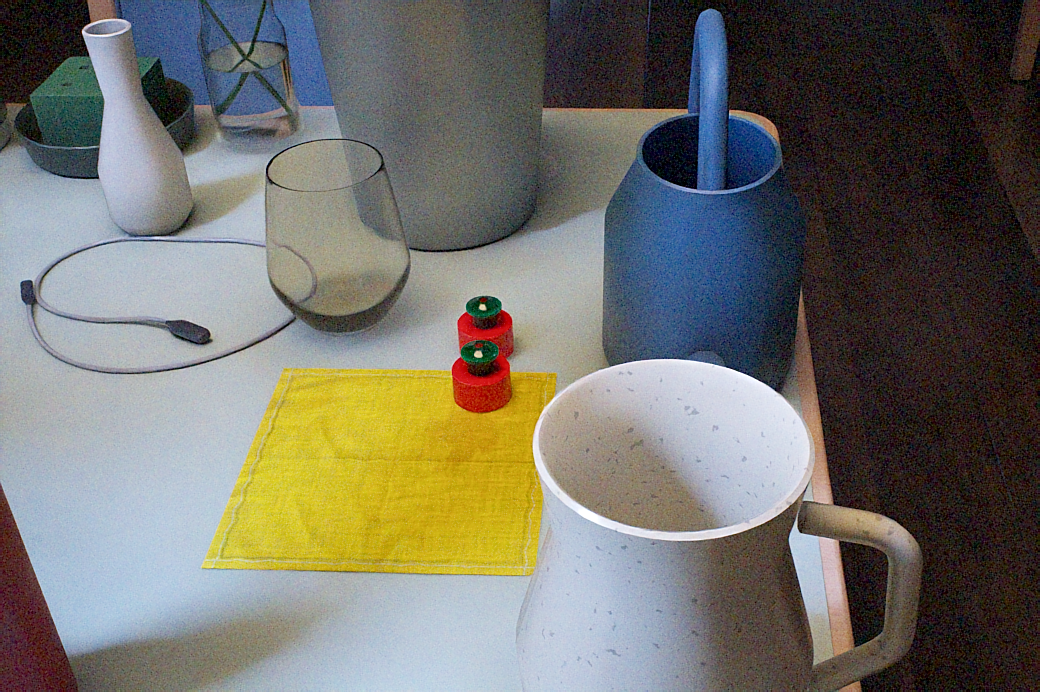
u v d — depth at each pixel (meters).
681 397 0.458
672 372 0.453
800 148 2.555
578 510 0.391
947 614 1.521
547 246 0.851
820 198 2.381
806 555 0.603
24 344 0.777
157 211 0.863
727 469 0.463
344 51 0.766
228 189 0.937
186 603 0.593
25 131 0.991
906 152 2.523
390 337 0.768
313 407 0.712
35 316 0.803
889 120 2.646
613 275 0.682
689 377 0.453
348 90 0.788
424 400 0.713
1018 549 1.606
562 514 0.401
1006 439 1.784
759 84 2.823
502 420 0.696
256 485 0.659
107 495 0.658
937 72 2.840
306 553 0.616
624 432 0.463
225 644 0.571
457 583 0.597
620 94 2.807
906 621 0.451
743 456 0.455
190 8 1.166
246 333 0.778
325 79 1.177
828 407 1.859
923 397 1.871
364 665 0.558
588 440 0.455
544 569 0.446
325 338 0.770
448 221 0.831
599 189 0.915
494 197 0.831
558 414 0.435
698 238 0.634
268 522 0.635
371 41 0.748
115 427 0.705
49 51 3.152
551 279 0.816
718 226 0.633
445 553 0.612
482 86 0.770
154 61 0.995
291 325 0.783
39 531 0.637
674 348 0.664
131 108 0.831
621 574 0.399
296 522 0.634
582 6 3.270
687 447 0.467
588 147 0.971
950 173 2.443
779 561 0.424
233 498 0.651
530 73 0.795
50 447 0.693
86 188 0.947
